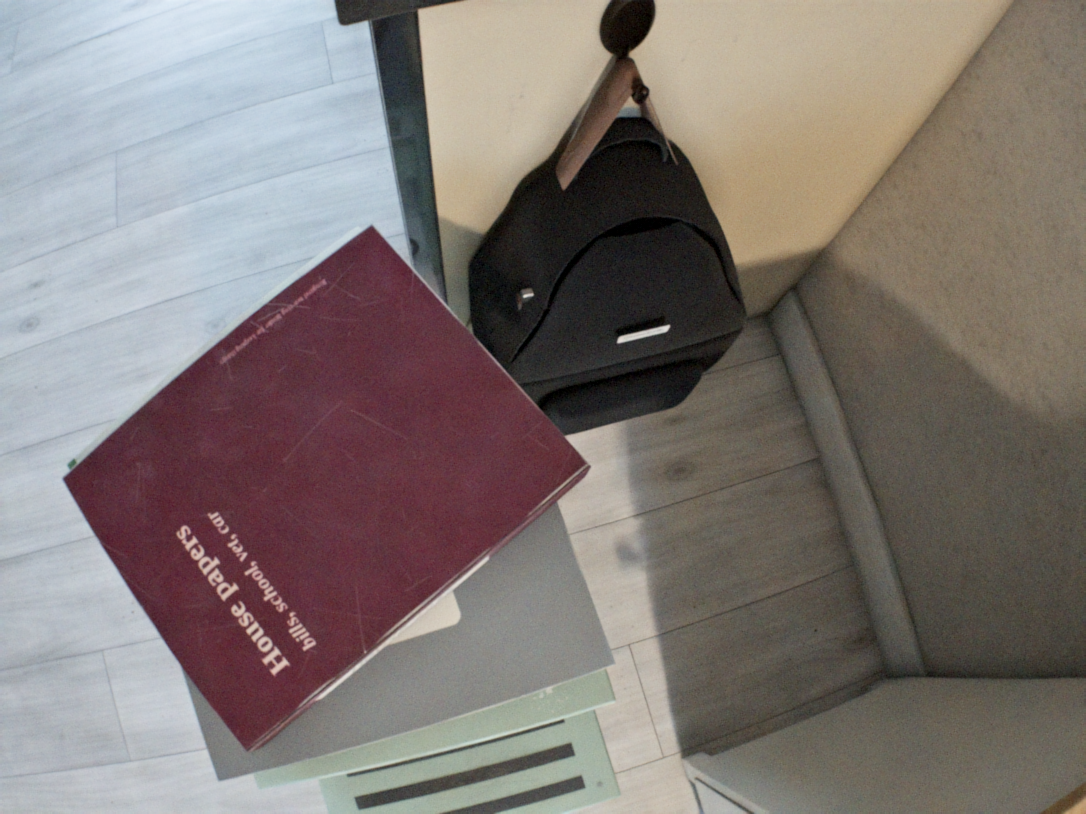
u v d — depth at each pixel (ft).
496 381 1.877
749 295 4.059
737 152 2.566
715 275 2.408
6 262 4.249
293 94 4.713
